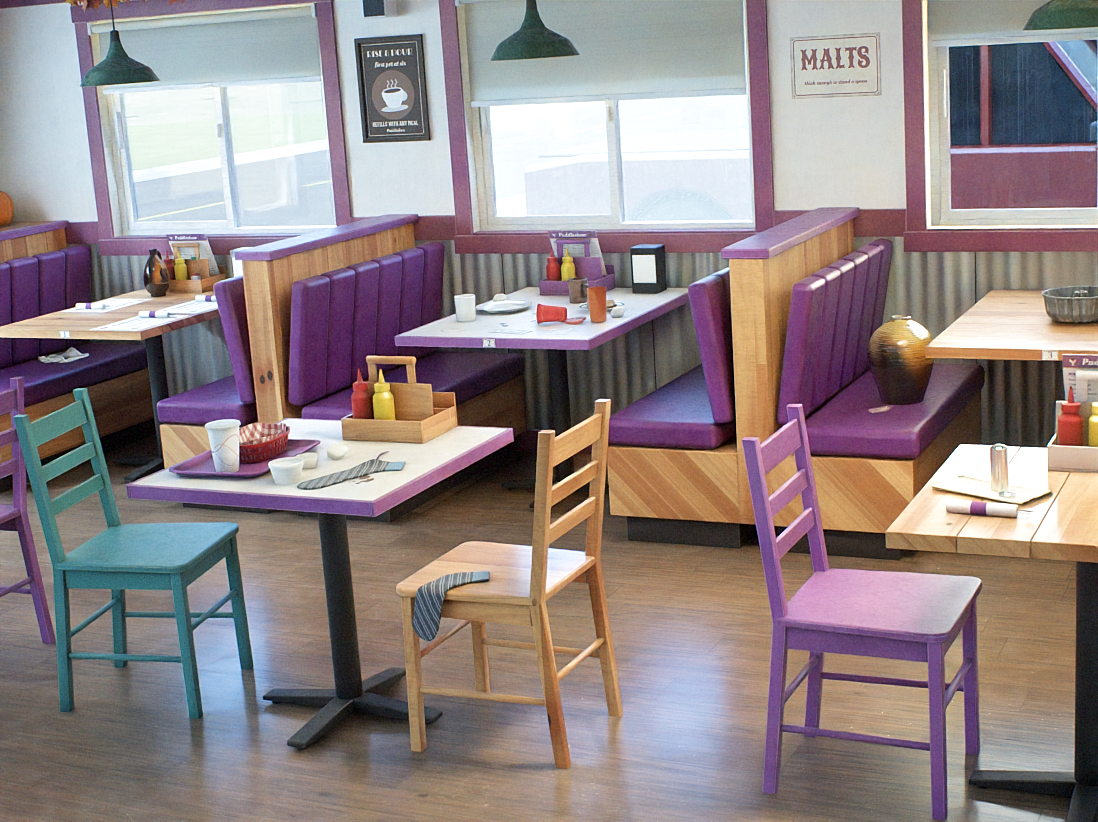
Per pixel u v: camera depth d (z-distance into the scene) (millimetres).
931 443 5836
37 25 8192
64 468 4866
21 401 5290
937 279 6595
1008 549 3480
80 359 7998
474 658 4754
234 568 5043
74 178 8308
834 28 6543
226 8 7682
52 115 8278
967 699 4175
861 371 6512
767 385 5754
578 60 7048
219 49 7794
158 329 6971
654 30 6879
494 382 7165
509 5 7131
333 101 7557
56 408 7656
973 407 6475
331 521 4582
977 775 4023
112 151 8243
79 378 7759
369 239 7190
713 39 6780
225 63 7797
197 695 4758
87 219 8332
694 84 6856
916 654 3832
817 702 4340
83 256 8274
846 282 6022
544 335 6152
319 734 4545
